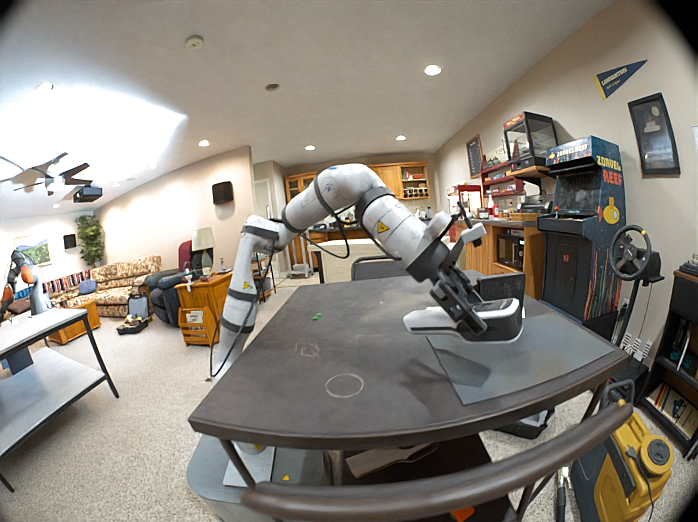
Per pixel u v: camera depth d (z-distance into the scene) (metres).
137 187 3.724
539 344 0.365
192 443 0.920
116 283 3.690
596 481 0.242
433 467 0.392
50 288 2.579
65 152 1.345
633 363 0.610
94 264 3.953
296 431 0.288
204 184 3.574
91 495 0.371
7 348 0.375
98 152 1.800
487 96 2.020
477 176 3.056
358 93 2.206
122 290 3.302
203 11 0.705
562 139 1.236
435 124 3.132
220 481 0.498
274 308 3.068
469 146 3.095
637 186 0.604
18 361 0.761
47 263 2.659
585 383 0.230
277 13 0.907
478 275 0.933
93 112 1.101
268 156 4.176
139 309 2.752
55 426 0.642
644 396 0.399
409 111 2.701
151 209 3.788
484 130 2.540
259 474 0.535
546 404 0.242
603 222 0.809
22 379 0.677
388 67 1.685
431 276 0.331
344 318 0.682
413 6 0.866
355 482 0.391
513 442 0.714
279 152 4.053
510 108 1.821
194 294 2.150
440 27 1.043
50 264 2.762
